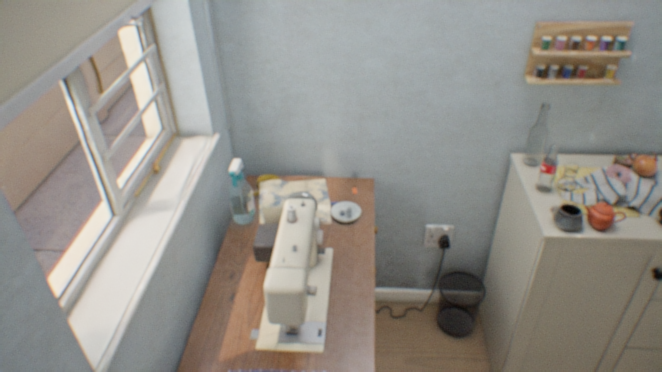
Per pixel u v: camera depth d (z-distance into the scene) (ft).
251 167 6.582
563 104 5.795
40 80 2.500
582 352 6.066
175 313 4.606
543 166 5.340
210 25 5.437
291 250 4.280
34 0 2.485
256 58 5.684
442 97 5.831
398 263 7.458
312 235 4.638
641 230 4.981
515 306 5.916
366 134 6.184
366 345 4.319
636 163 5.637
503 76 5.637
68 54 2.751
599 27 5.221
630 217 5.143
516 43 5.409
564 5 5.150
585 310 5.629
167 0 4.752
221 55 5.688
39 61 2.531
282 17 5.391
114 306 3.654
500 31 5.343
